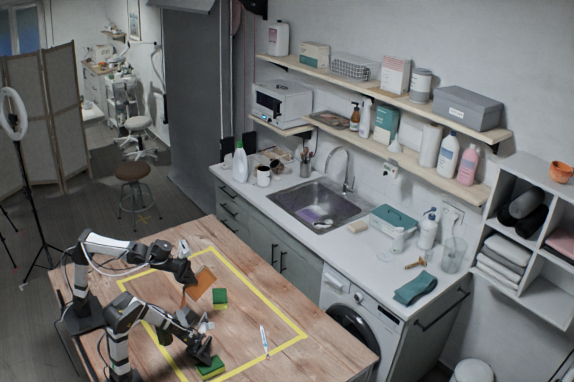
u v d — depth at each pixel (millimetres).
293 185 2929
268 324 1819
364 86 2288
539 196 1721
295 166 3181
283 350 1693
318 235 2433
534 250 1621
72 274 2011
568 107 1557
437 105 1923
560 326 1569
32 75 3723
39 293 3073
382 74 2217
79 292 1637
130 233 3890
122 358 1317
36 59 3653
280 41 2816
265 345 1696
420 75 2002
